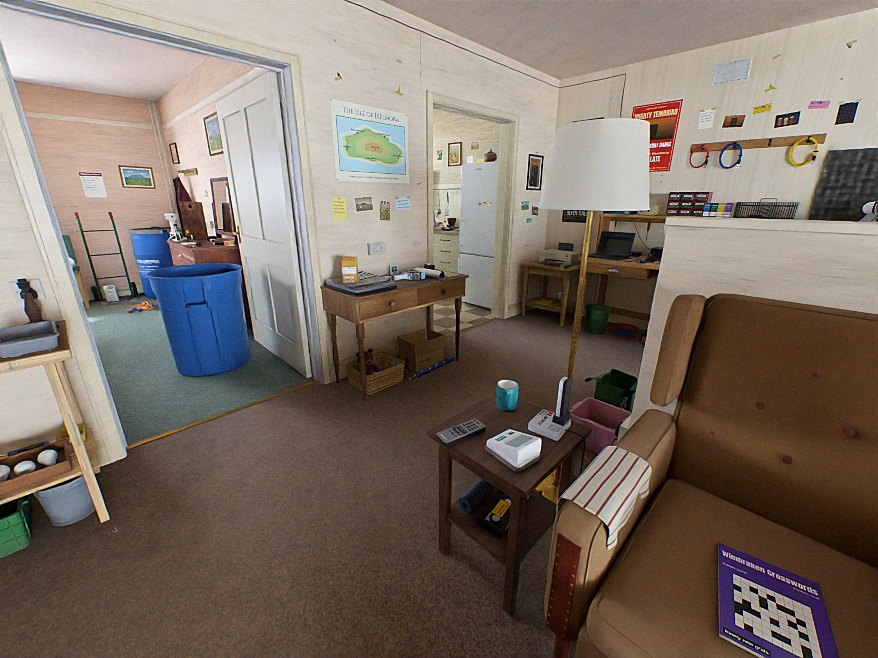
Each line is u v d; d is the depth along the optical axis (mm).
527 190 4036
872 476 952
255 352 3311
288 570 1377
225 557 1425
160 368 2993
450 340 3613
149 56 3382
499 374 2919
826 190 2793
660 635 772
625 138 1155
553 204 1280
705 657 732
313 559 1419
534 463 1128
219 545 1474
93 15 1550
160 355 3238
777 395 1068
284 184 2393
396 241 2936
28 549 1454
